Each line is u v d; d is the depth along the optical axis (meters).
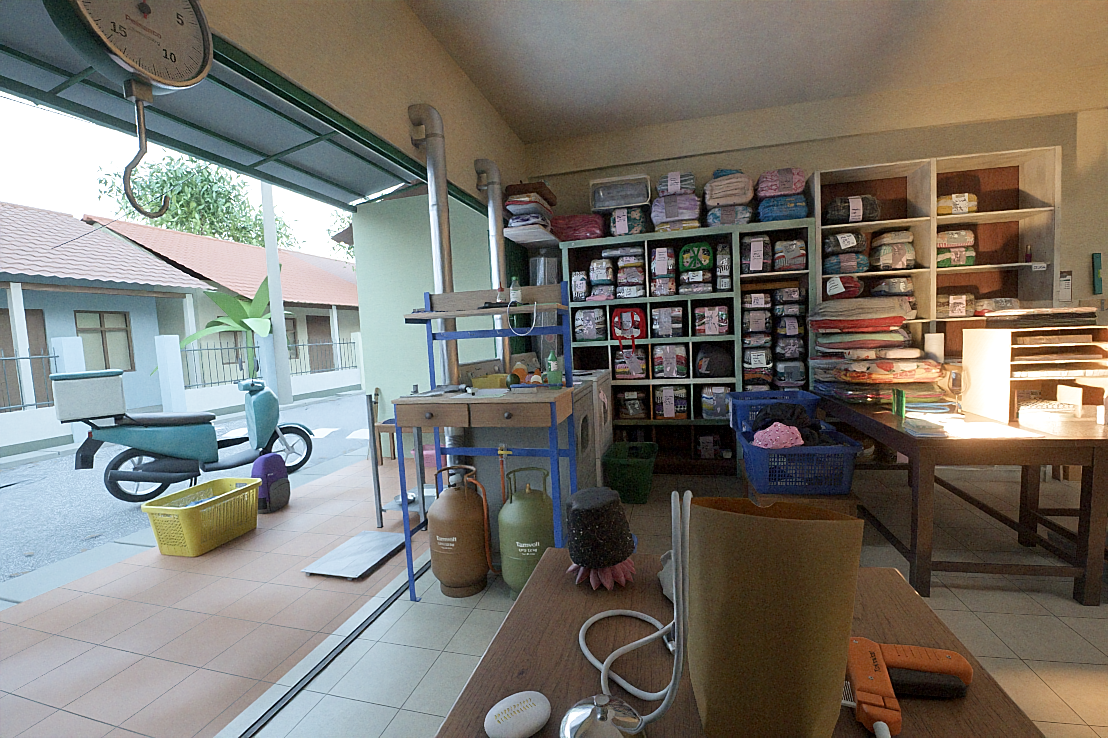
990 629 1.752
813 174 3.469
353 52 1.977
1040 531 2.513
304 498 3.785
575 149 4.185
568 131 4.060
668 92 3.457
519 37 2.726
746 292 3.974
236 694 1.627
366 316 4.961
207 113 3.059
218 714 1.535
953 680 0.429
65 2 0.431
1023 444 1.815
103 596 2.329
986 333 2.224
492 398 1.991
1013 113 3.340
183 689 1.656
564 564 0.742
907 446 2.071
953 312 3.331
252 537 3.031
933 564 1.980
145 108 2.784
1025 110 3.319
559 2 2.445
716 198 3.612
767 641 0.377
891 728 0.388
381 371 4.977
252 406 4.680
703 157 3.977
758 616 0.380
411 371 4.885
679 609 0.391
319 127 3.528
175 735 1.449
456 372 2.495
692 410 3.833
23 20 2.072
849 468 2.446
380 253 4.848
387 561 2.620
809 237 3.492
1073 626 1.724
